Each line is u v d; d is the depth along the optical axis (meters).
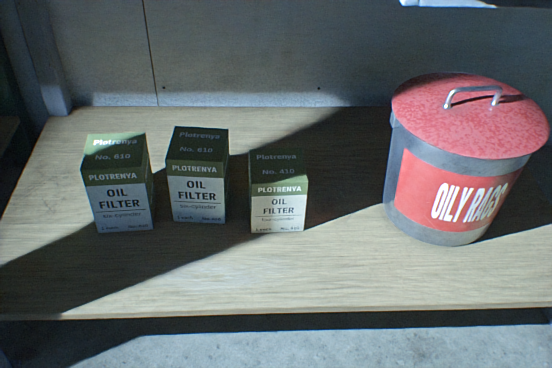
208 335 1.032
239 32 1.248
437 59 1.328
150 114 1.318
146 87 1.337
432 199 0.935
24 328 1.029
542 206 1.113
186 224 1.036
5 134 1.235
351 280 0.946
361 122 1.325
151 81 1.326
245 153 1.213
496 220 1.076
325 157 1.213
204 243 1.000
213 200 0.997
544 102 1.438
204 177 0.957
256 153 1.000
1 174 1.365
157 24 1.225
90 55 1.269
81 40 1.241
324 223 1.052
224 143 0.971
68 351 0.996
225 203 1.019
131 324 1.045
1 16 1.188
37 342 1.007
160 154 1.199
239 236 1.017
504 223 1.071
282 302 0.905
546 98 1.429
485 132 0.862
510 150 0.836
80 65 1.285
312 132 1.285
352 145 1.251
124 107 1.336
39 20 1.128
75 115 1.302
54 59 1.205
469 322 1.076
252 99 1.379
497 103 0.920
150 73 1.310
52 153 1.188
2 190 1.320
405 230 1.030
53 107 1.280
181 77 1.323
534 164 1.476
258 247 0.997
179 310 0.887
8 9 1.178
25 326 1.032
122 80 1.320
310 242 1.012
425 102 0.925
